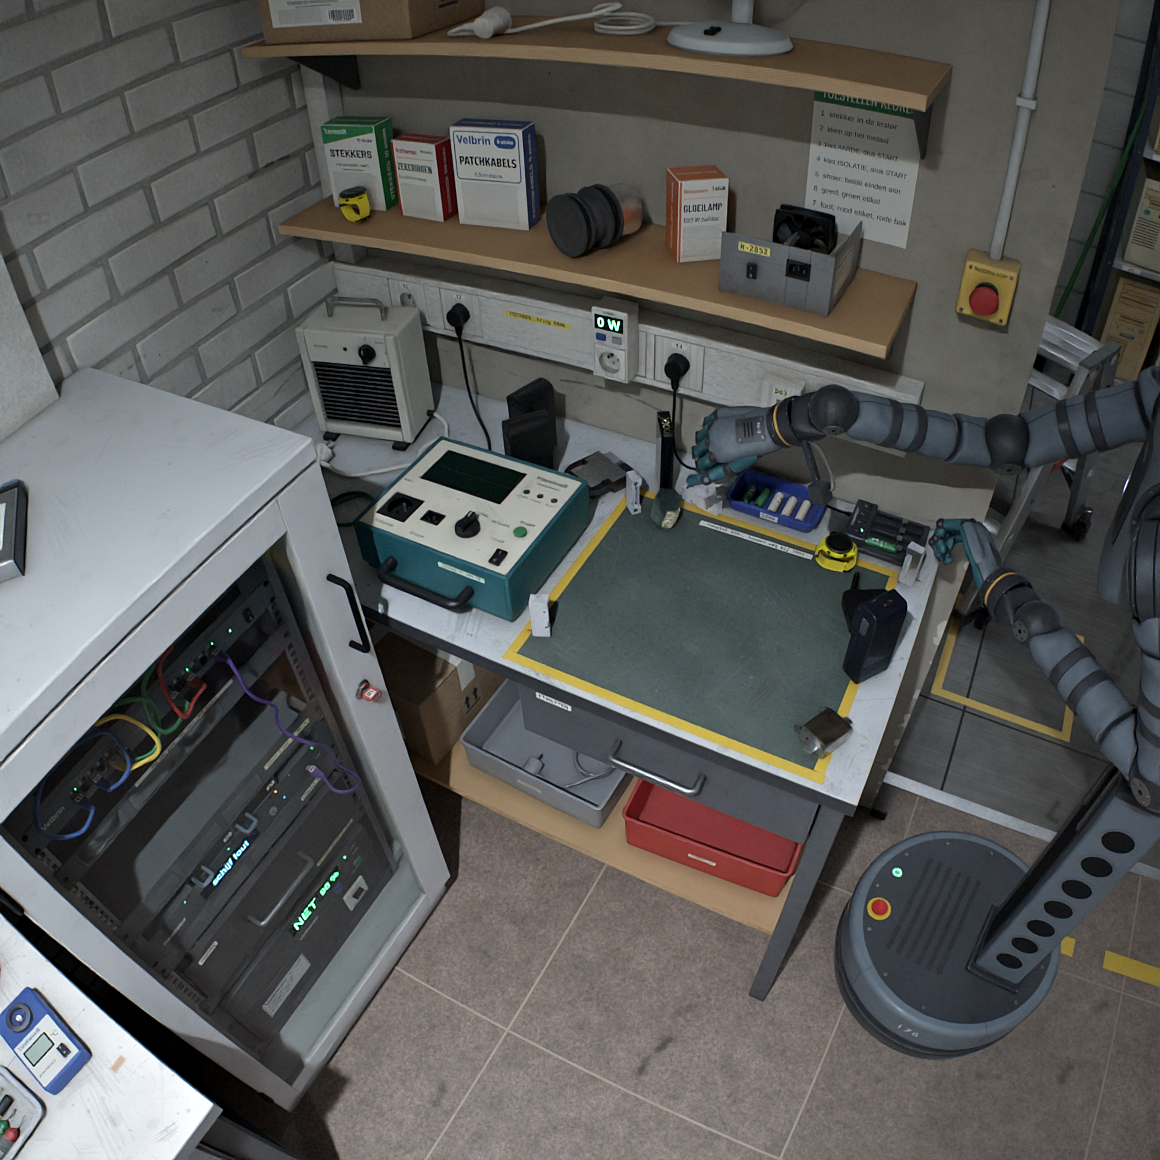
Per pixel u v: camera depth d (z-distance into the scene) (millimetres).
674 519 1396
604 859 1737
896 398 1221
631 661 1224
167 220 1227
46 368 1076
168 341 1317
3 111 907
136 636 839
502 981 1719
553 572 1353
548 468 1369
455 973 1733
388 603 1319
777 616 1272
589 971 1730
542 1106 1528
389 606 1315
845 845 1906
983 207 1023
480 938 1789
